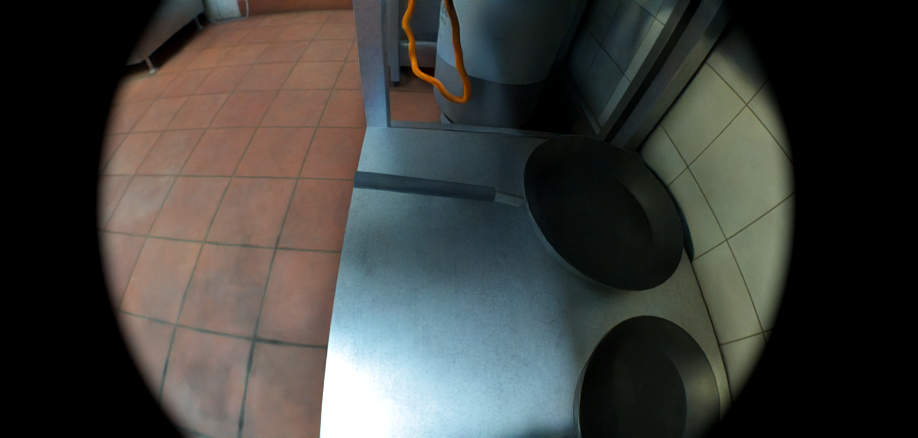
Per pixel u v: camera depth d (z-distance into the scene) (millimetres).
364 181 332
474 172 459
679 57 379
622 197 460
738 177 326
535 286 360
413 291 341
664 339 309
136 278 478
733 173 334
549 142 451
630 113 551
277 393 421
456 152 480
